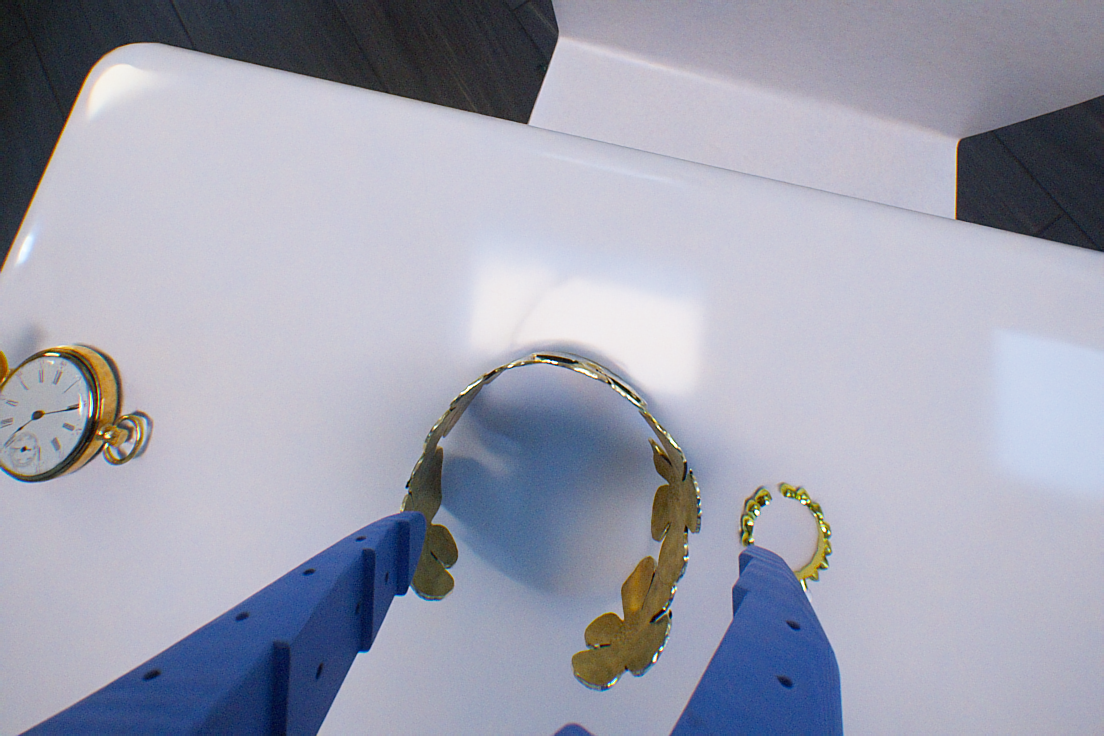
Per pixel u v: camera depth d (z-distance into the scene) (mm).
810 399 127
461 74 987
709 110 486
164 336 141
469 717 117
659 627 102
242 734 52
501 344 135
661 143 478
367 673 120
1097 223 850
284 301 141
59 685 124
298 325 139
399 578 86
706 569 120
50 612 128
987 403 124
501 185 144
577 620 120
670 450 110
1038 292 129
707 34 436
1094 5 287
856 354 128
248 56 1026
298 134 152
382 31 1019
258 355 138
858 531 120
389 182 146
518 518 125
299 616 62
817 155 468
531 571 123
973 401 124
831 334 130
